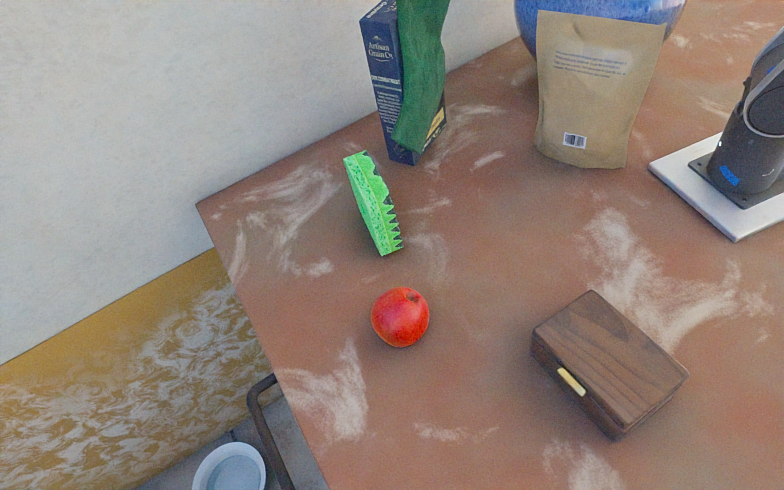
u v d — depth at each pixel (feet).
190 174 2.248
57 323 2.349
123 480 3.444
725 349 1.407
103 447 3.099
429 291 1.743
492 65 2.631
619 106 1.730
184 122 2.081
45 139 1.816
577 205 1.877
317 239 2.022
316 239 2.023
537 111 2.300
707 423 1.287
